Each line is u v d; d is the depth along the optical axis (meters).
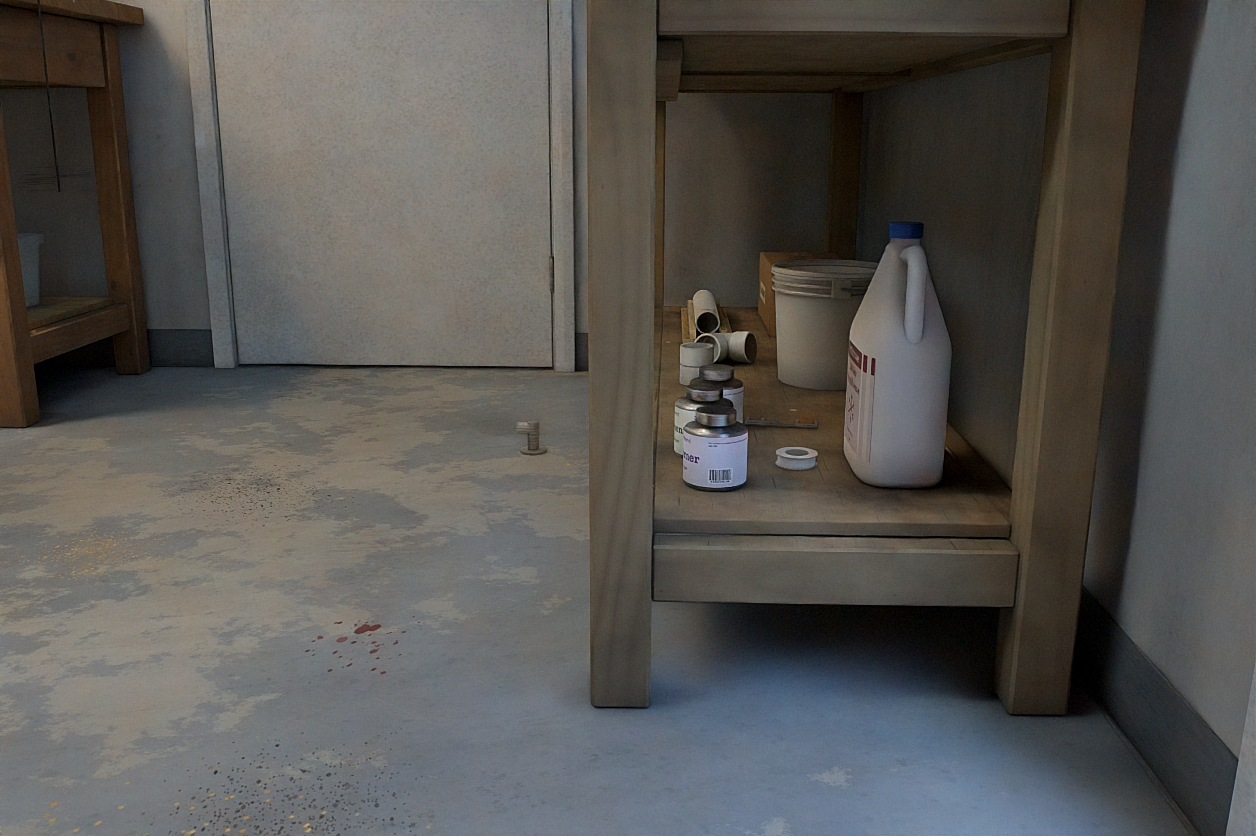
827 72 1.750
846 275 1.710
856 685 1.243
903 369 1.247
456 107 2.728
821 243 2.773
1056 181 1.046
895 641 1.350
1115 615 1.174
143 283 2.869
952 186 1.887
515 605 1.452
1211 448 0.969
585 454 2.132
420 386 2.697
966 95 1.800
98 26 2.593
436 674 1.266
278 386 2.693
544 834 0.976
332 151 2.767
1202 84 0.990
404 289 2.847
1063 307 1.063
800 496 1.261
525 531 1.721
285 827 0.983
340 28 2.692
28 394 2.314
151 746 1.111
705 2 1.019
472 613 1.427
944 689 1.233
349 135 2.756
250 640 1.347
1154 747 1.063
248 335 2.895
